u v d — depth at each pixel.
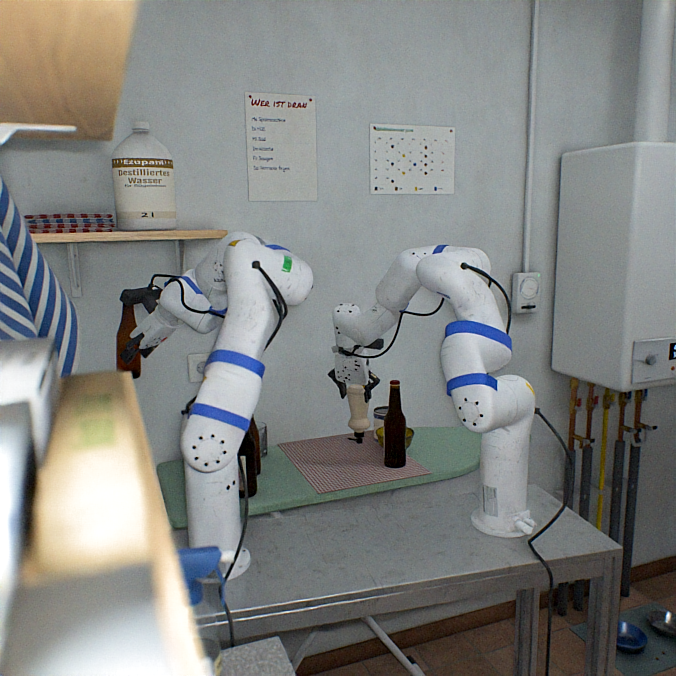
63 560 0.316
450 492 2.222
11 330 0.966
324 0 1.775
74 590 0.240
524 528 1.200
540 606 2.458
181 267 1.728
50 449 0.394
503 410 1.152
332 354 1.967
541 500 1.388
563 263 2.171
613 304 1.973
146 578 0.248
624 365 1.960
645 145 1.840
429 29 1.904
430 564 1.136
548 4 2.038
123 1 0.297
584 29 2.103
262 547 1.206
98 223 1.496
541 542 1.207
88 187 1.635
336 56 1.814
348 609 1.061
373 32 1.842
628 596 2.540
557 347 2.235
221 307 1.320
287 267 1.107
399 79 1.896
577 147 2.173
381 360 2.034
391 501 1.845
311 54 1.787
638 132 2.046
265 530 1.273
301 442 1.872
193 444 0.984
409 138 1.938
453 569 1.118
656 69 1.982
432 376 2.114
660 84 1.987
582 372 2.127
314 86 1.806
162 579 0.339
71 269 1.649
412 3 1.871
